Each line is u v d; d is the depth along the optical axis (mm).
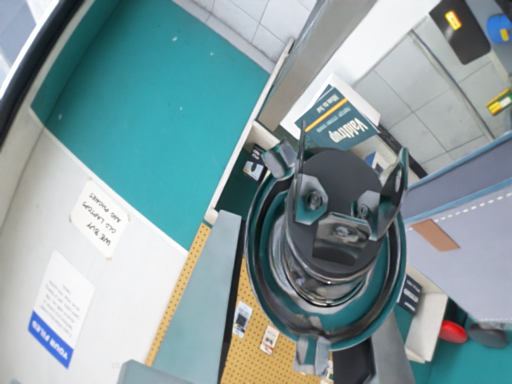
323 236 52
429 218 292
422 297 2032
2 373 1109
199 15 1793
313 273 64
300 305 80
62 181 1416
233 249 81
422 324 1913
